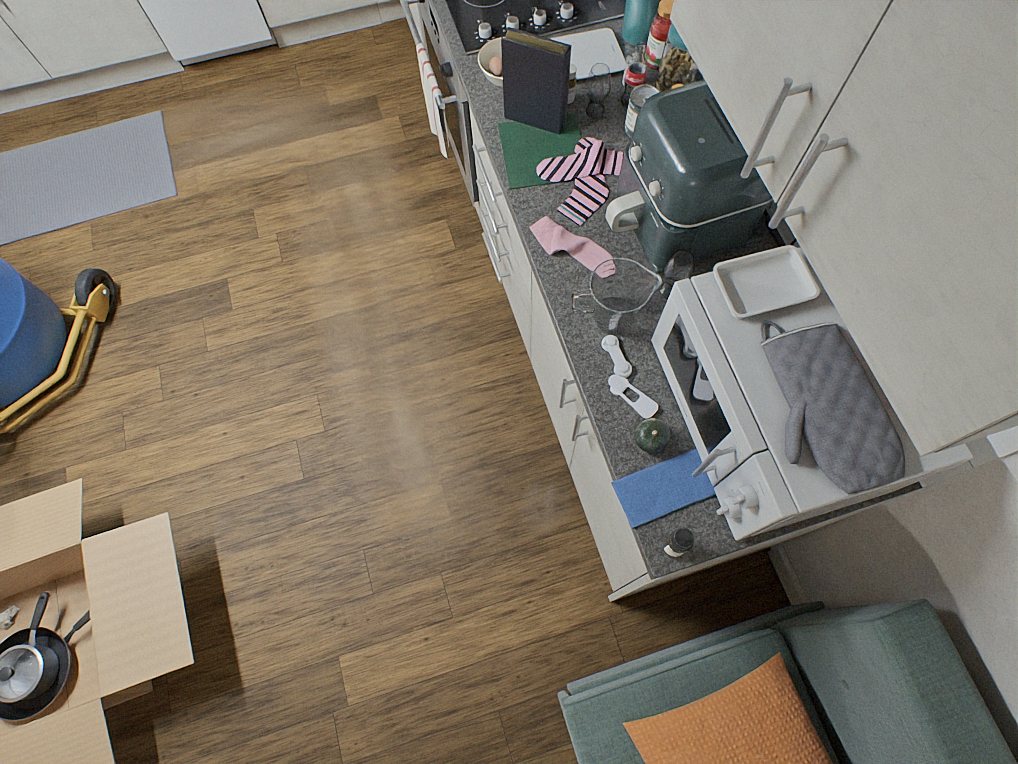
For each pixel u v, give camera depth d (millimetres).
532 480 2220
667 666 1619
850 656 1372
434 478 2228
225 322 2466
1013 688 1222
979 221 617
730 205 1290
